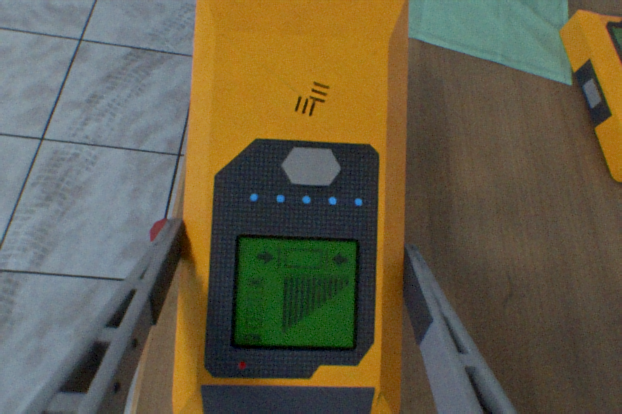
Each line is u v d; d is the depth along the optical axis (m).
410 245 0.130
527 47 0.328
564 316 0.239
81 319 0.968
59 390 0.072
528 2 0.351
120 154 1.152
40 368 0.915
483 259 0.246
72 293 0.987
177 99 1.255
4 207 1.044
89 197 1.089
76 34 1.294
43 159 1.111
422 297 0.110
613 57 0.294
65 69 1.236
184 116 1.234
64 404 0.069
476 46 0.319
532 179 0.276
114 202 1.094
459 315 0.230
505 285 0.241
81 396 0.071
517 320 0.234
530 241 0.256
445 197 0.260
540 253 0.254
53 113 1.172
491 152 0.280
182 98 1.259
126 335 0.083
